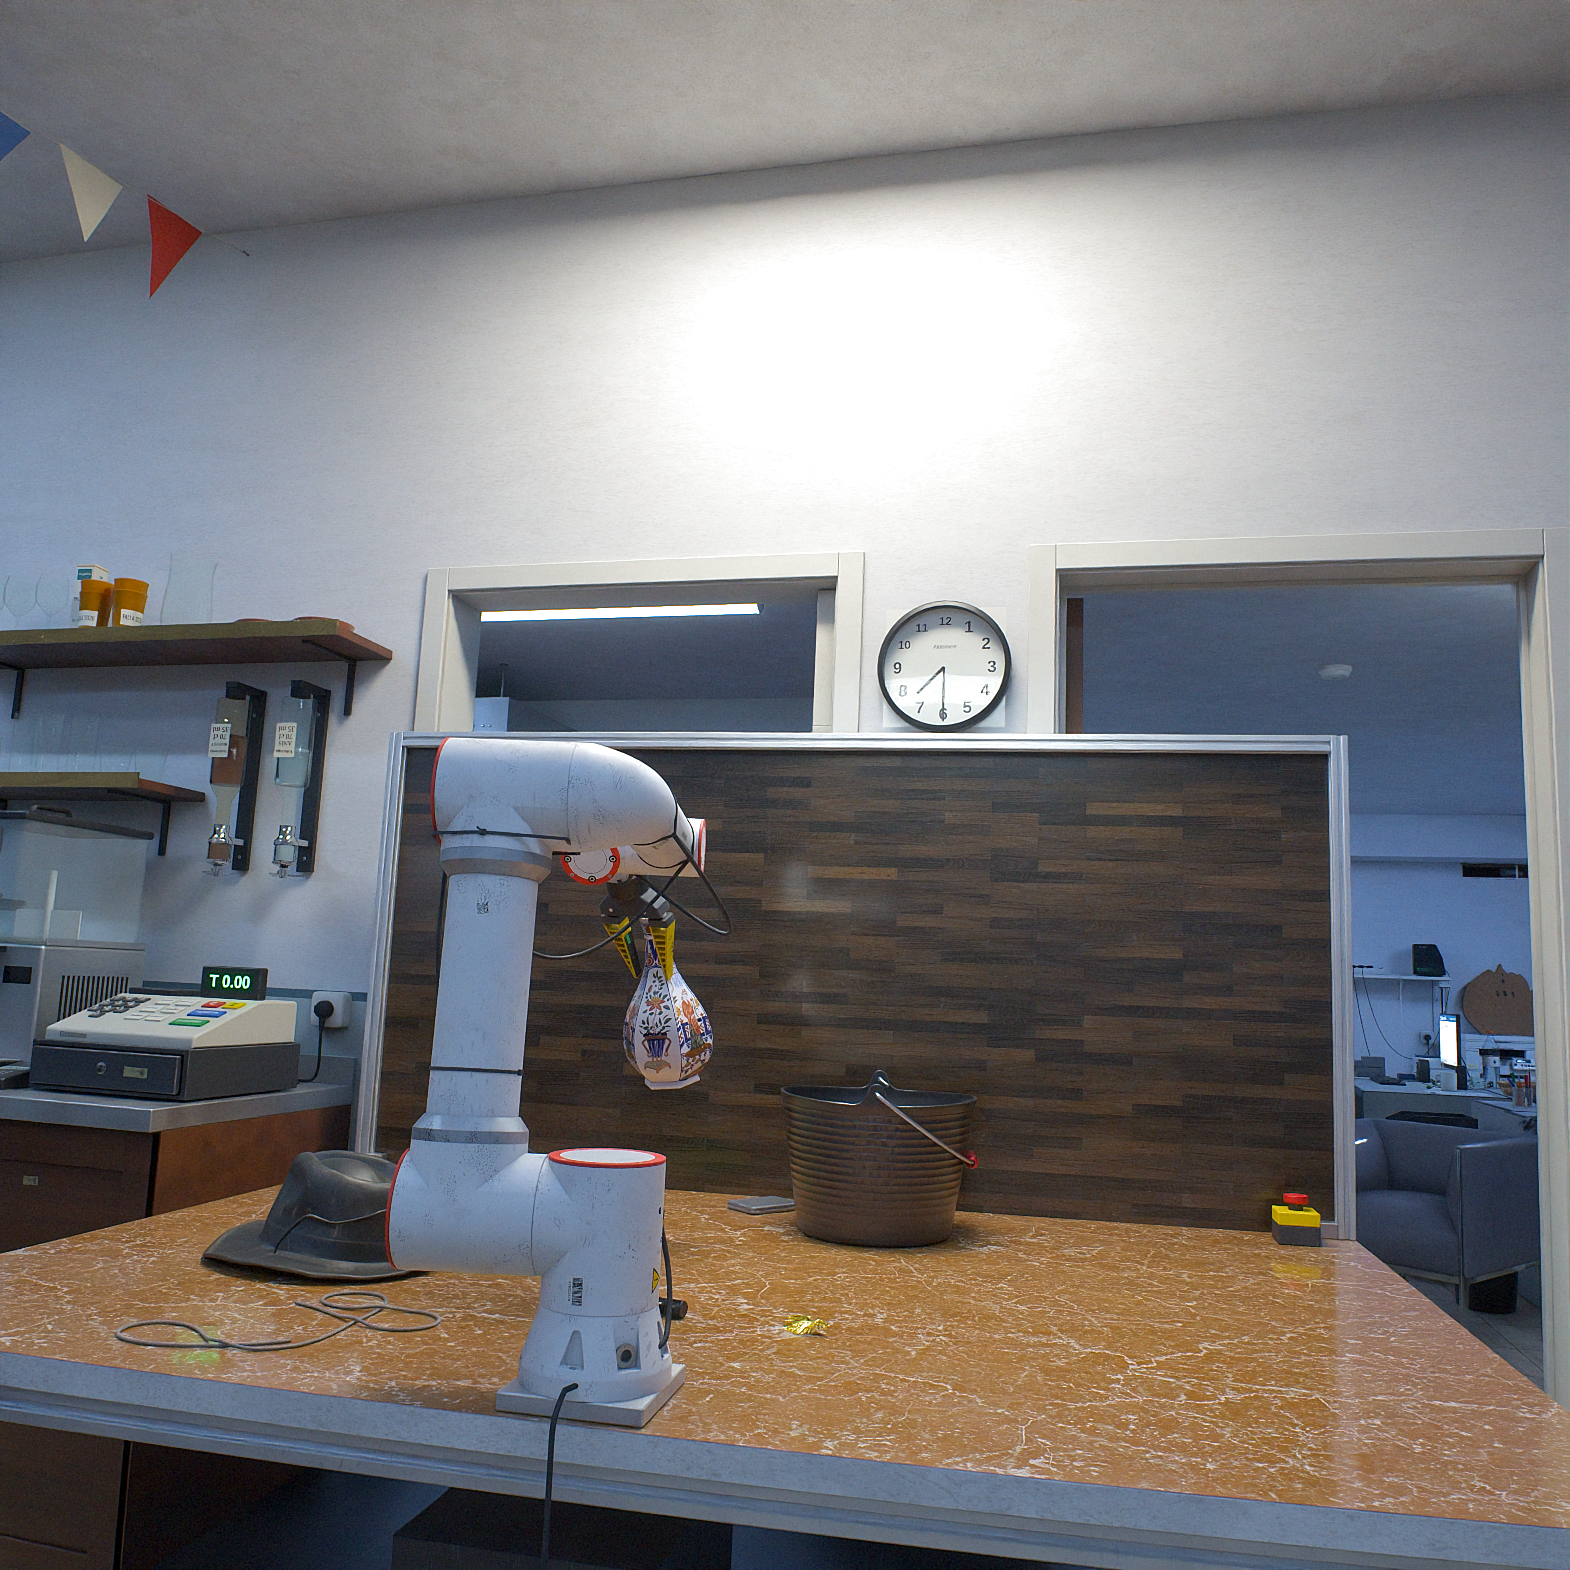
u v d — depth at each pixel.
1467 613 3.883
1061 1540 1.086
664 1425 1.173
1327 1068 2.287
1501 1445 1.190
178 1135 2.244
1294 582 2.569
